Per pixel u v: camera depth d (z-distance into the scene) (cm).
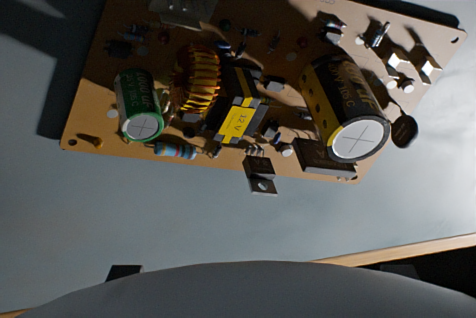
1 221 26.0
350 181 28.7
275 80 23.3
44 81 21.7
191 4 20.1
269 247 31.4
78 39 20.9
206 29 21.3
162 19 19.8
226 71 22.0
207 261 31.1
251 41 22.1
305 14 21.8
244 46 21.9
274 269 5.7
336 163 25.1
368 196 30.4
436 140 28.6
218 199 28.0
